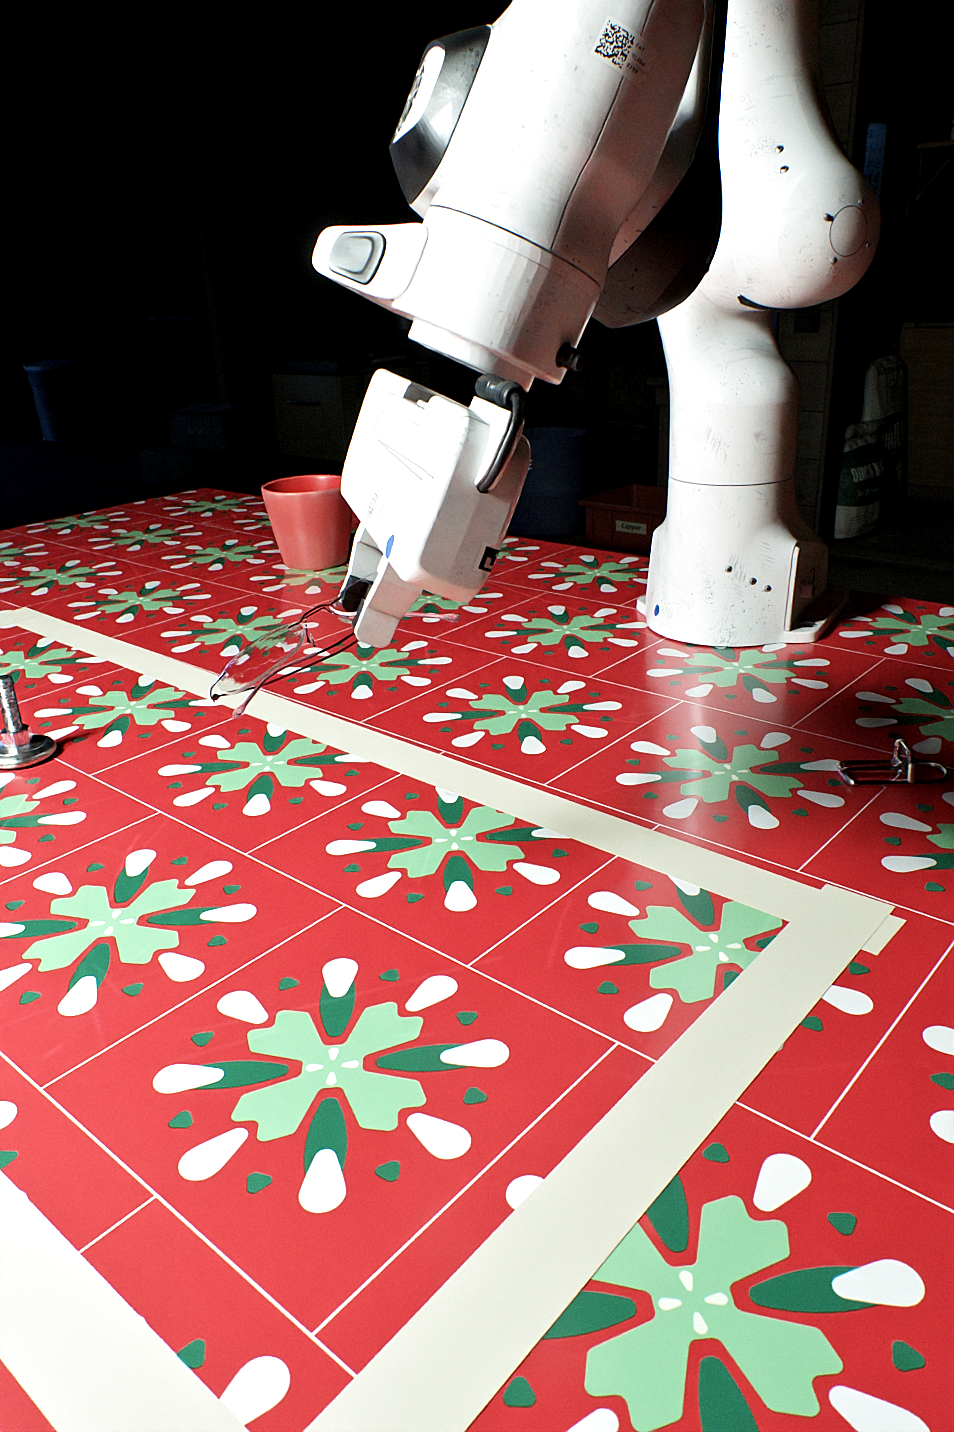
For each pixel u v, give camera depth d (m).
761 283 0.791
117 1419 0.321
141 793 0.716
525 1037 0.472
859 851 0.605
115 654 0.987
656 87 0.436
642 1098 0.434
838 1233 0.371
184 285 10.305
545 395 8.085
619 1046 0.464
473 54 0.472
